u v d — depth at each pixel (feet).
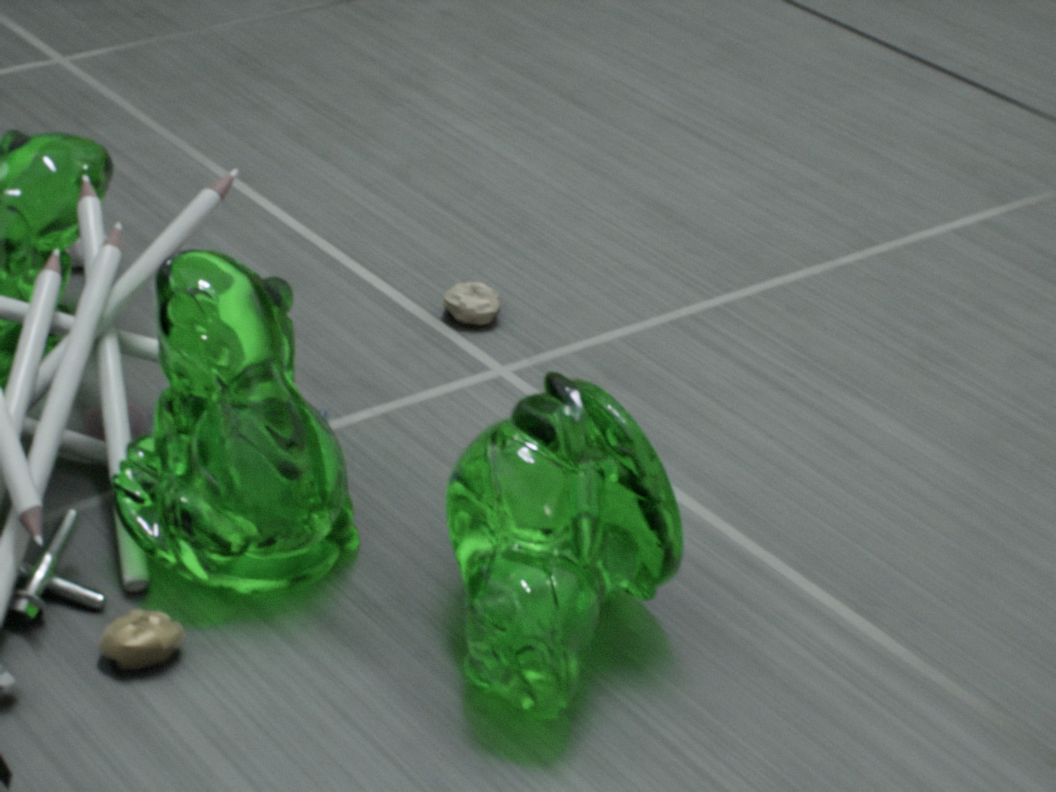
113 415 2.256
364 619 2.139
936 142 3.181
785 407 2.517
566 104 3.250
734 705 2.045
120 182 2.964
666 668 2.090
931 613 2.182
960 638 2.148
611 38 3.485
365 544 2.249
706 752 1.985
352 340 2.614
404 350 2.598
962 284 2.798
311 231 2.858
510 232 2.878
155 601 2.151
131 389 2.497
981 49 3.504
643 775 1.955
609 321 2.678
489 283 2.752
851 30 3.555
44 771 1.929
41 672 2.049
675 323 2.680
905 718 2.038
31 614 2.096
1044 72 3.430
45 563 2.129
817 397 2.539
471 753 1.972
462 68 3.355
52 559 2.134
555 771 1.955
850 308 2.731
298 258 2.791
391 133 3.136
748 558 2.253
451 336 2.631
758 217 2.944
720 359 2.608
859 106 3.285
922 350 2.645
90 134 3.094
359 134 3.129
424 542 2.256
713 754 1.983
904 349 2.645
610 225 2.907
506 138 3.136
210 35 3.432
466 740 1.987
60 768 1.934
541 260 2.812
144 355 2.342
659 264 2.814
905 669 2.102
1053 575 2.247
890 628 2.158
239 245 2.816
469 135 3.140
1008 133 3.219
